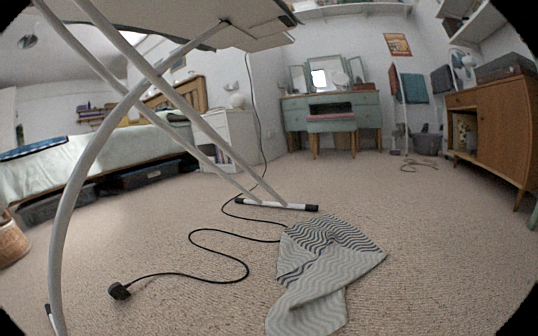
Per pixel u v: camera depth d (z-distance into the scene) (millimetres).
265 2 338
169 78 1986
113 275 341
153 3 242
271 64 1861
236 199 834
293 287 321
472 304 91
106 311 204
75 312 156
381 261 345
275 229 587
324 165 1401
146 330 184
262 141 1713
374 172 1064
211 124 1393
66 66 1646
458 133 788
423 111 1591
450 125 846
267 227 606
